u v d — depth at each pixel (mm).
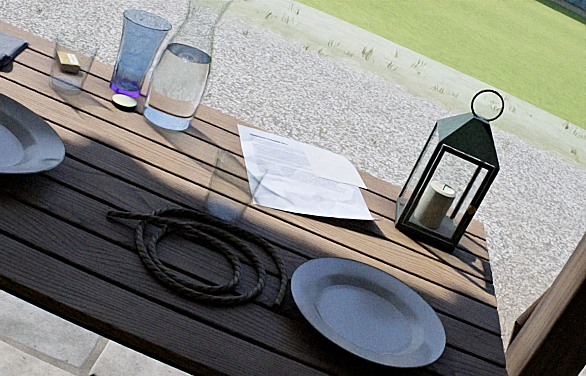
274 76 3997
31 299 822
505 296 2802
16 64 1255
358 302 1007
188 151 1216
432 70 5474
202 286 901
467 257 1264
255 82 3802
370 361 872
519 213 3623
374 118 4012
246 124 1401
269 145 1356
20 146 1019
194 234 1000
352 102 4105
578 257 1599
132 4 4184
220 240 1022
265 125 3364
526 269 3087
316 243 1114
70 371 1665
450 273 1190
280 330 898
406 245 1218
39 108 1150
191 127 1300
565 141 5229
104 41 3530
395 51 5542
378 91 4477
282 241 1082
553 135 5237
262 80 3869
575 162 4852
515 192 3862
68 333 1768
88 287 830
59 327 1773
